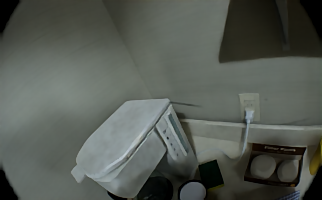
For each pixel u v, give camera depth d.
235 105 0.452
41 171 0.321
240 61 0.354
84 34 0.445
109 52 0.529
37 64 0.329
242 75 0.375
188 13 0.353
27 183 0.262
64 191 0.370
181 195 0.341
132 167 0.255
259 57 0.311
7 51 0.227
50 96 0.369
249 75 0.360
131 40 0.543
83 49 0.448
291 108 0.318
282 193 0.240
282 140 0.361
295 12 0.166
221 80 0.429
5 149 0.218
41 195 0.294
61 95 0.397
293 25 0.195
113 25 0.534
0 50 0.192
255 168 0.342
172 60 0.495
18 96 0.283
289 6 0.170
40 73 0.339
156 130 0.316
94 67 0.485
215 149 0.517
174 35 0.426
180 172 0.416
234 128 0.469
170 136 0.351
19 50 0.269
